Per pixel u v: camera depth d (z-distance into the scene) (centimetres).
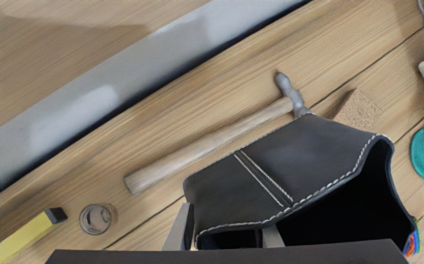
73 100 34.9
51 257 10.4
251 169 21.0
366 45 59.9
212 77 51.8
